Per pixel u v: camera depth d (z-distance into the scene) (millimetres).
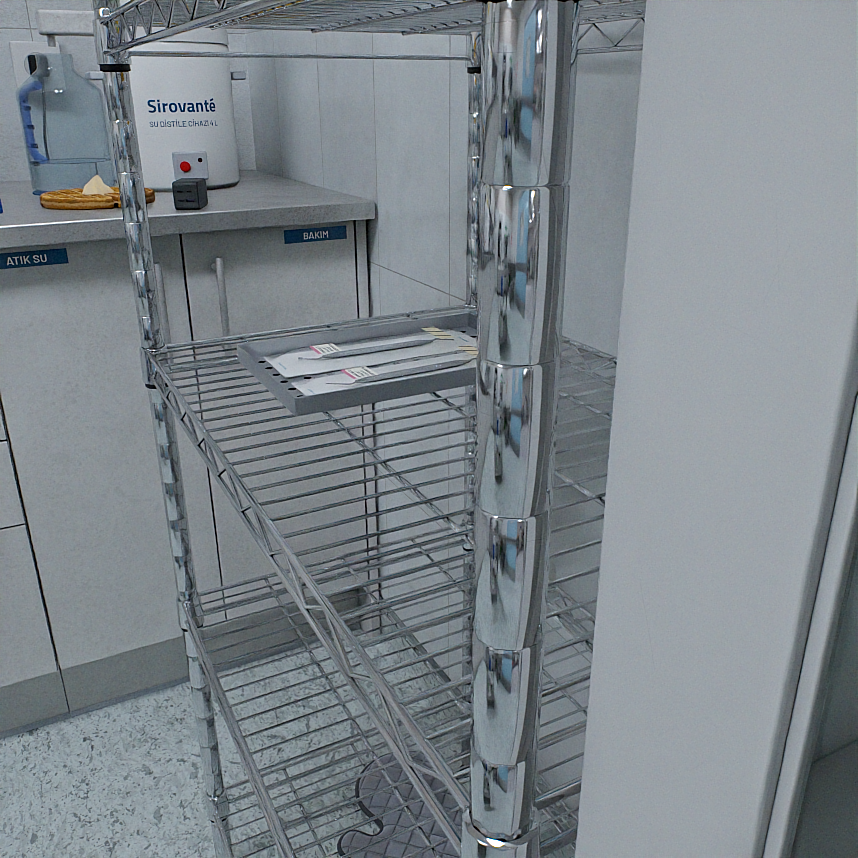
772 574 191
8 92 1663
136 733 1489
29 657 1385
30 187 1586
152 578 1442
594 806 281
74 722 1516
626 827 265
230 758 1432
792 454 180
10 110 1674
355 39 1330
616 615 249
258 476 1472
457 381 775
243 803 1341
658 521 224
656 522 225
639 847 261
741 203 180
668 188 198
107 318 1262
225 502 1459
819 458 174
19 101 1504
